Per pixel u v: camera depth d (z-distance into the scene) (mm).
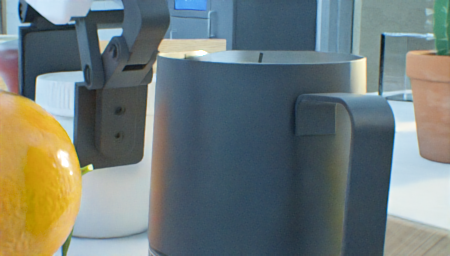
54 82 404
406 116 864
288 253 270
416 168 601
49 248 324
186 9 4024
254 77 263
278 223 268
